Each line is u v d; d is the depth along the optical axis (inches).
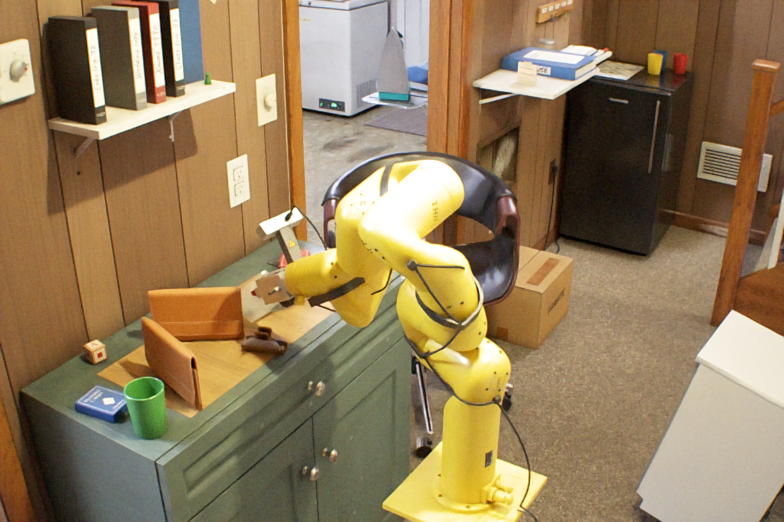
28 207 58.27
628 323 136.83
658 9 157.00
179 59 61.58
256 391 62.01
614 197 155.23
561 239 165.94
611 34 163.90
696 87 159.13
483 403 52.49
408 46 243.13
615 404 116.74
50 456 62.79
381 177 51.33
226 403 60.42
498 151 138.96
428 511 56.71
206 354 66.14
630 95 145.86
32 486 64.33
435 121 118.19
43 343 62.42
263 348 65.87
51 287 61.92
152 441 56.26
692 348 129.85
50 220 60.35
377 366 77.81
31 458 63.75
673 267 155.34
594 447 108.23
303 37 232.53
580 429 111.71
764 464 81.72
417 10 236.89
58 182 60.16
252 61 75.90
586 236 161.46
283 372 64.35
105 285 66.87
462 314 48.84
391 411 83.52
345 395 73.81
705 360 82.04
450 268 46.80
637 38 161.45
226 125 75.07
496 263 107.77
